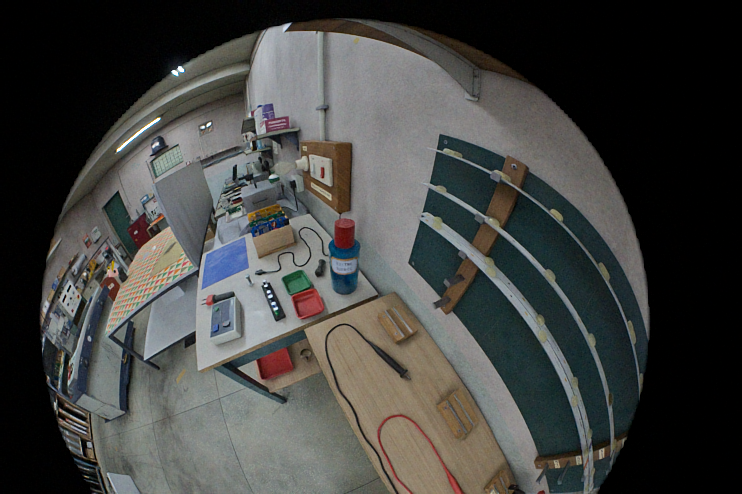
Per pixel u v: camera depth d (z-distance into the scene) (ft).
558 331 0.421
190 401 3.483
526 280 0.526
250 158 6.042
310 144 1.397
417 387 1.178
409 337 1.384
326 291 1.881
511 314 0.658
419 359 1.287
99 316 2.248
